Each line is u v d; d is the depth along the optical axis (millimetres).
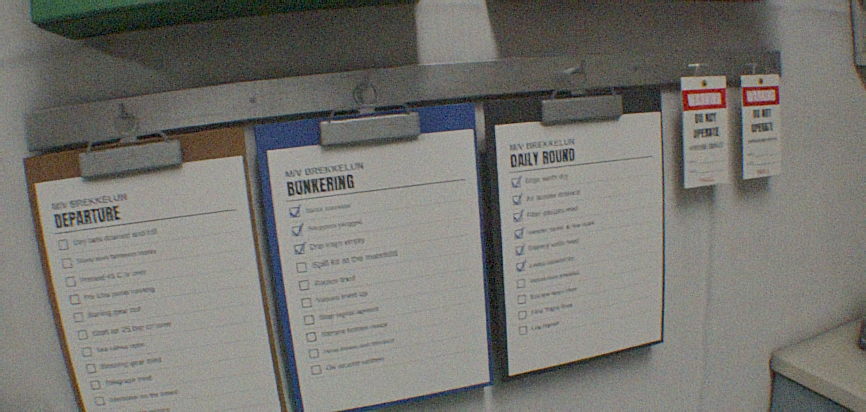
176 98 596
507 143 669
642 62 728
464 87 674
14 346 600
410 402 691
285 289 630
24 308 598
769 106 763
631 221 727
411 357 680
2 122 563
